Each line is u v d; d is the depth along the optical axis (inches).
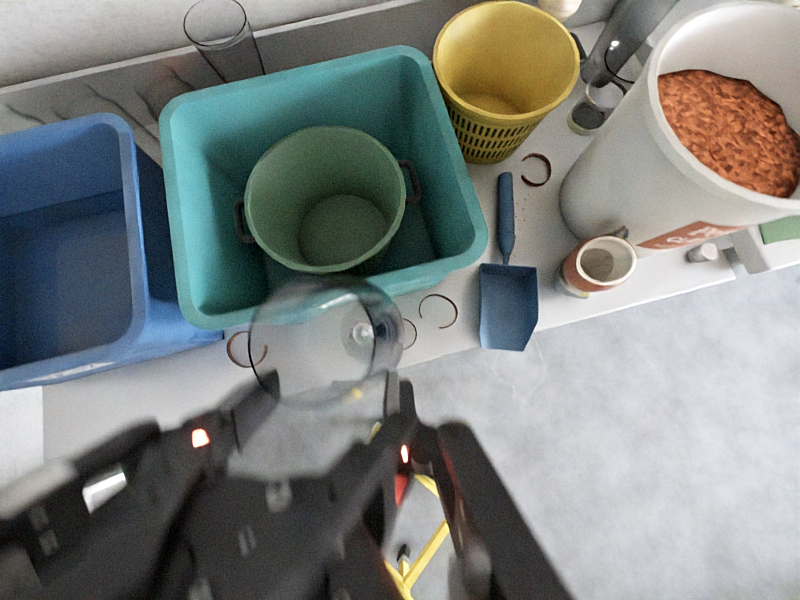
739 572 43.68
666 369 49.58
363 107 15.60
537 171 19.63
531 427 48.11
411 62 13.63
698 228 13.02
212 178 15.15
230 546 2.15
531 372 49.83
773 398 48.40
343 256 18.38
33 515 2.48
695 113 13.78
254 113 14.40
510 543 2.11
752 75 13.89
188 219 12.40
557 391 49.16
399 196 14.06
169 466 2.73
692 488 45.98
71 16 15.37
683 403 48.47
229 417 4.08
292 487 2.68
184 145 13.52
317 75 13.45
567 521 45.36
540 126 20.31
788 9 11.95
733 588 43.30
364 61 13.43
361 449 2.87
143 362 17.55
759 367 49.40
